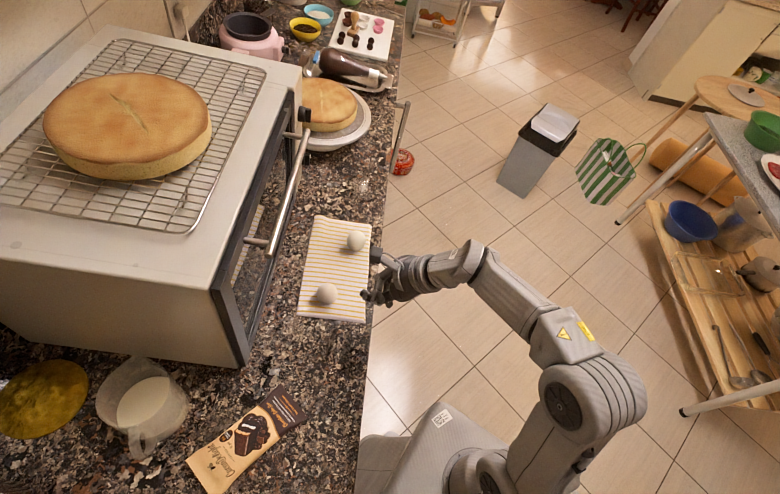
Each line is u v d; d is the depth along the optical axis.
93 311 0.535
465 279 0.520
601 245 2.367
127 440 0.619
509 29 3.846
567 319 0.401
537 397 1.740
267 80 0.706
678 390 1.895
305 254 0.877
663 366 1.957
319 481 0.636
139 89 0.559
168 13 0.984
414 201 2.283
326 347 0.765
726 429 1.824
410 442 0.743
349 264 0.881
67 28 0.685
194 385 0.683
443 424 0.708
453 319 1.886
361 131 1.040
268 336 0.756
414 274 0.582
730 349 1.807
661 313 2.151
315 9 1.466
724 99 2.076
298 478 0.633
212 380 0.693
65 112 0.507
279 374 0.720
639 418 0.364
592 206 2.558
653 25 3.523
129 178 0.501
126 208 0.501
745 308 1.974
